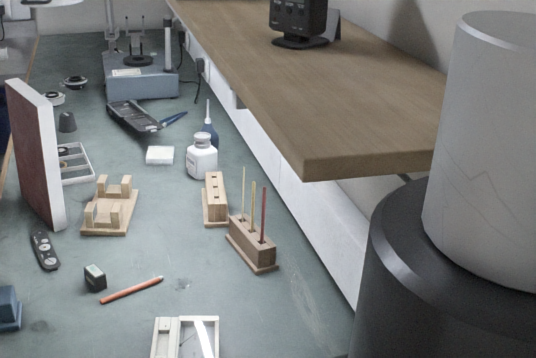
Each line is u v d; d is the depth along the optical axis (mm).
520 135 85
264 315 935
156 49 2302
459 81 94
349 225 856
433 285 96
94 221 1104
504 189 90
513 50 82
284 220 1198
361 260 805
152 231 1134
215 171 1346
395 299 102
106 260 1040
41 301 926
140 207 1211
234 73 596
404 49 726
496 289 96
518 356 89
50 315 898
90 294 953
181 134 1557
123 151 1446
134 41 1886
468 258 99
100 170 1349
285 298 976
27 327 869
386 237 109
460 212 98
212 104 1771
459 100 94
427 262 102
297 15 673
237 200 1260
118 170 1354
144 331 884
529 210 88
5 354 814
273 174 1170
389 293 104
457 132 96
